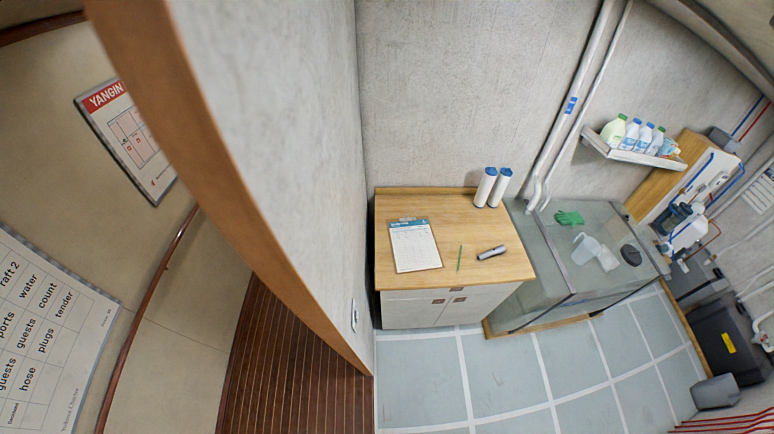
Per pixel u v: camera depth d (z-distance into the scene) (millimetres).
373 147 1098
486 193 1183
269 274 218
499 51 744
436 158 1161
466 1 610
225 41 91
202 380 1063
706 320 1198
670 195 1063
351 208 648
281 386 1343
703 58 550
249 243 176
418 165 1193
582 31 632
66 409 316
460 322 1549
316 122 284
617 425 1038
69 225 457
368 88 871
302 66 215
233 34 96
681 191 989
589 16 580
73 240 471
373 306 1769
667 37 546
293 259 208
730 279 1171
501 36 698
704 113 774
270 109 155
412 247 1091
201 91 82
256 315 1670
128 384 596
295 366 1443
